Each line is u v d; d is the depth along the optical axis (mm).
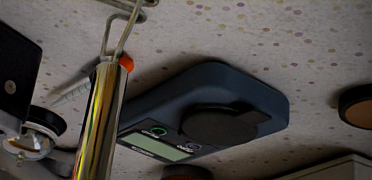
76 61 514
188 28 441
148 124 535
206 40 452
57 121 626
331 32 417
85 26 461
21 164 687
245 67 478
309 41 431
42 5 445
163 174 705
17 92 468
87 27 462
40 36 486
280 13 407
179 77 491
